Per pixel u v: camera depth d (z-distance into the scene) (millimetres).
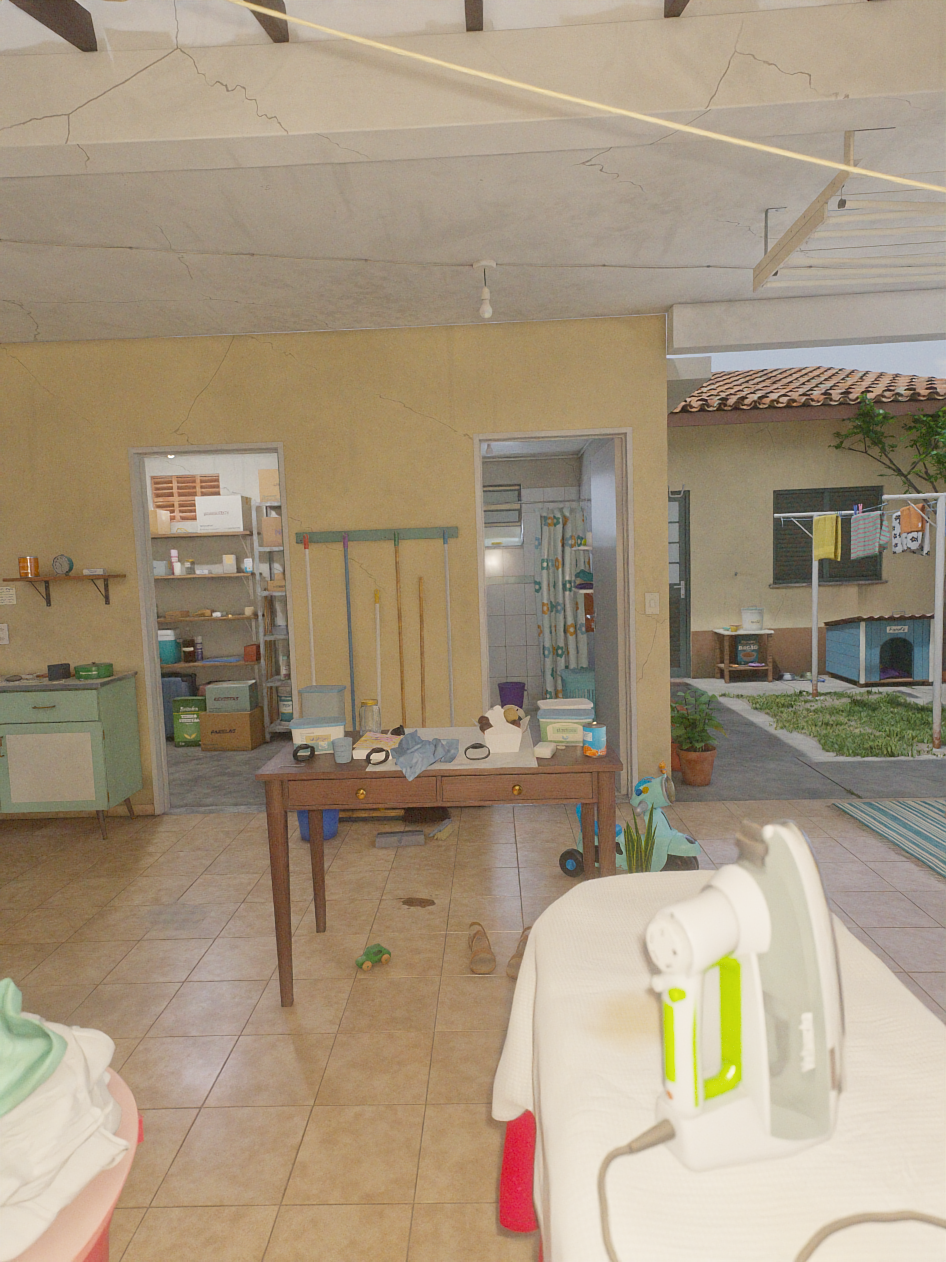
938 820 3845
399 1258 1544
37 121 2074
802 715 6400
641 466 4115
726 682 8098
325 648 4265
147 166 2197
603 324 4056
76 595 4285
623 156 2454
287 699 6123
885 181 2705
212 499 6063
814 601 7070
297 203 2684
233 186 2555
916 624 7500
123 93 2060
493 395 4108
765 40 1994
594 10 2013
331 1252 1564
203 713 5886
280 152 2142
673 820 3979
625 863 3273
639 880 1183
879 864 3352
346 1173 1758
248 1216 1657
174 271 3250
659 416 4089
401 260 3206
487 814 4174
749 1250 565
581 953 971
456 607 4219
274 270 3269
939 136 2433
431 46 2023
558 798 2335
